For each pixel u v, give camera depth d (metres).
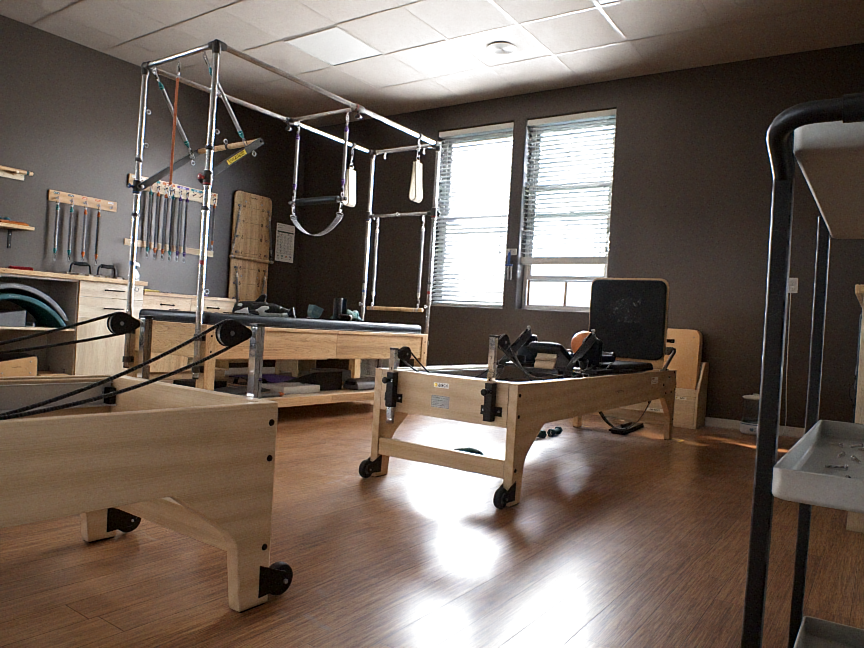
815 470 0.859
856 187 0.816
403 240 6.985
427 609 1.525
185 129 6.513
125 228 6.062
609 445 4.009
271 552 1.831
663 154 5.479
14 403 1.616
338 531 2.055
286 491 2.488
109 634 1.301
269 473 1.484
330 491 2.531
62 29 5.338
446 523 2.211
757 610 0.722
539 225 6.157
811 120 0.630
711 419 5.200
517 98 6.268
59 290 5.419
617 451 3.813
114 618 1.371
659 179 5.493
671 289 5.414
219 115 6.830
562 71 5.643
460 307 6.564
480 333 6.425
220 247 6.939
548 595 1.649
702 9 4.396
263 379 4.505
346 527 2.100
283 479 2.670
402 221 7.000
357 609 1.501
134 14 5.004
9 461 1.034
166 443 1.266
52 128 5.472
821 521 2.500
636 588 1.728
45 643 1.245
